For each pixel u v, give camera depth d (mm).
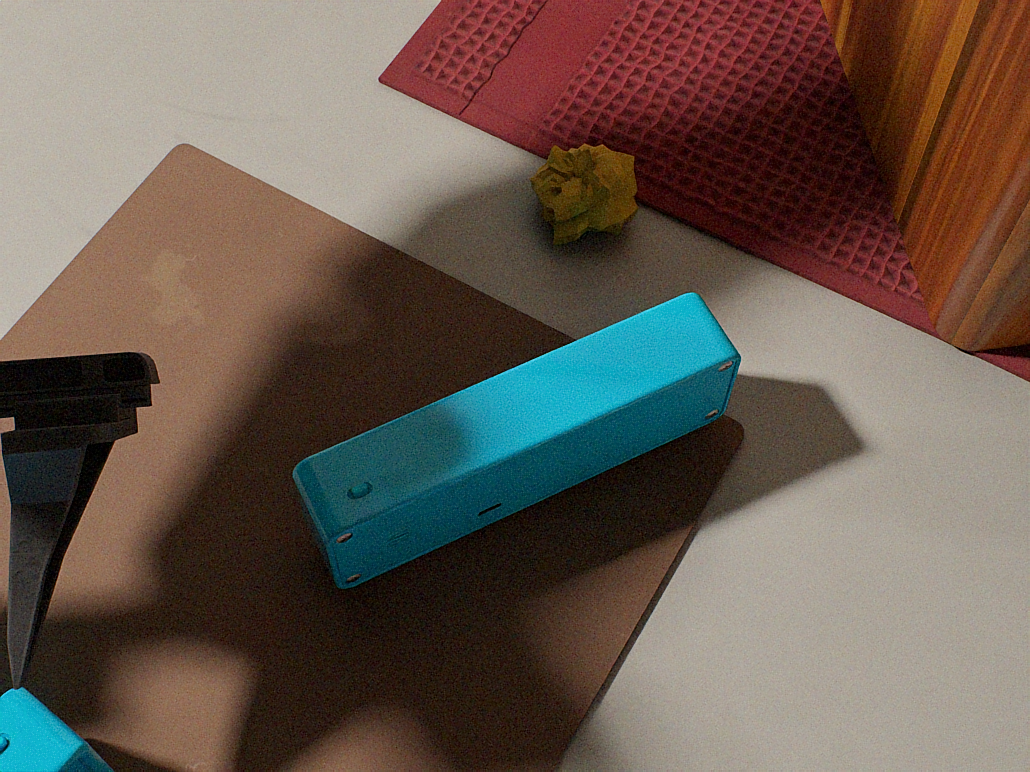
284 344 552
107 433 395
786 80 621
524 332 557
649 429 508
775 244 578
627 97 615
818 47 630
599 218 565
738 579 510
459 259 576
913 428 541
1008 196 472
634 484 525
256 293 564
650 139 604
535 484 500
